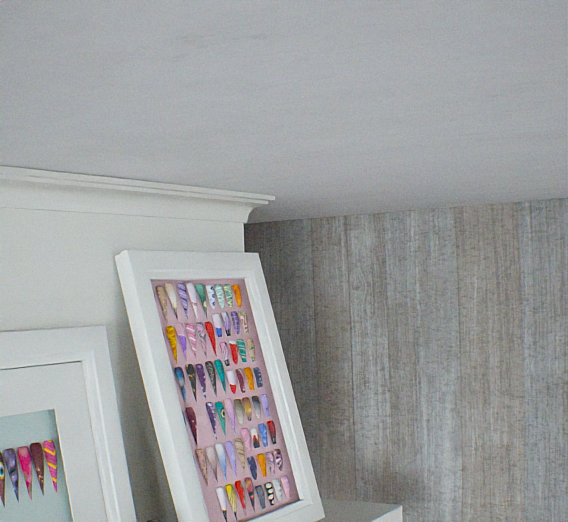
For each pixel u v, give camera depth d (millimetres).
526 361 1471
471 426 1522
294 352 1713
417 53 490
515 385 1481
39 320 911
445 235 1552
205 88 562
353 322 1647
